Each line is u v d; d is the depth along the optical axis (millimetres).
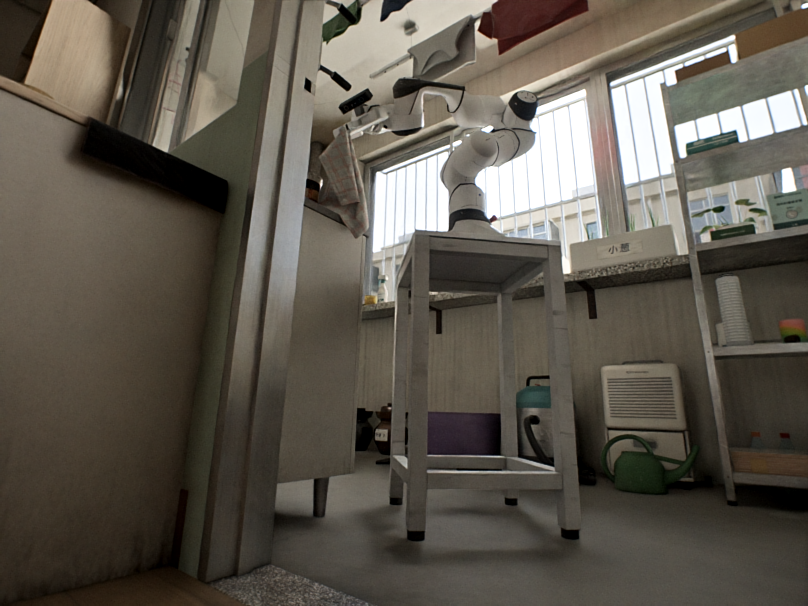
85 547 615
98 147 690
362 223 1228
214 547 658
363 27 2690
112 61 1718
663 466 1512
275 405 786
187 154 1069
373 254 3451
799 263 1750
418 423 949
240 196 846
